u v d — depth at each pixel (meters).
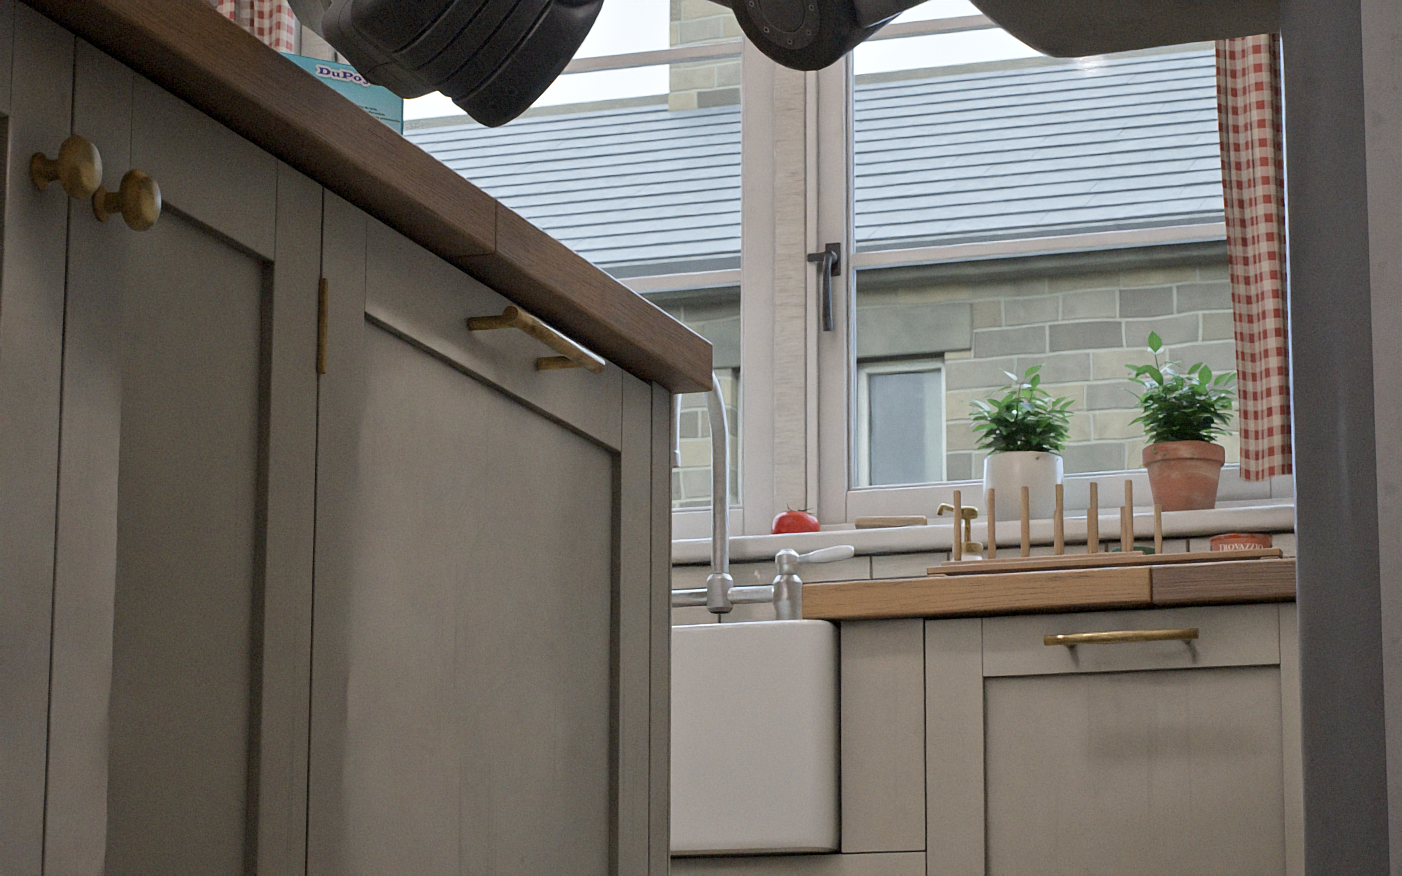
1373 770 1.714
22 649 1.890
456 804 2.443
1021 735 3.950
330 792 2.237
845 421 4.911
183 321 2.105
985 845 3.937
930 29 4.988
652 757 2.792
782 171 4.998
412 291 2.406
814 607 4.028
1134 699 3.916
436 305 2.444
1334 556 1.742
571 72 5.164
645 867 2.763
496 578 2.536
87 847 1.943
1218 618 3.894
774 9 2.469
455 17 1.859
